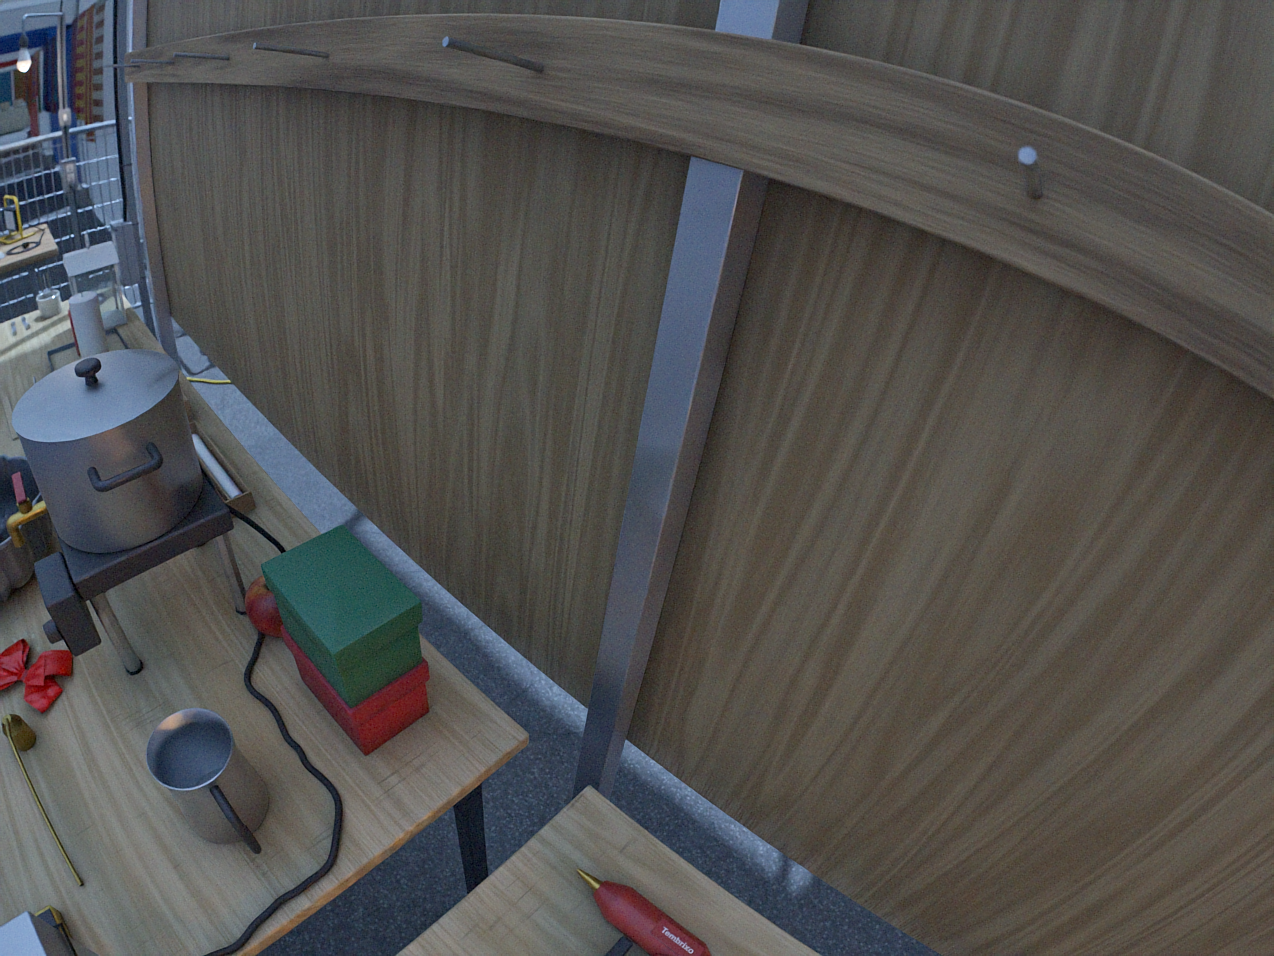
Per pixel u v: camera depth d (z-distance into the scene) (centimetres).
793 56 26.8
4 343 105.0
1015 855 41.7
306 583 51.0
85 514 46.7
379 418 77.5
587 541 59.8
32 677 49.3
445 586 83.1
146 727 51.7
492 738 60.7
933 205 25.9
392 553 196.0
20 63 151.3
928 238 31.5
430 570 84.3
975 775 41.8
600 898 46.9
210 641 62.2
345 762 55.0
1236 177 20.0
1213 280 19.2
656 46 30.8
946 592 38.6
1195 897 31.5
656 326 45.4
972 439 34.1
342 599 50.4
